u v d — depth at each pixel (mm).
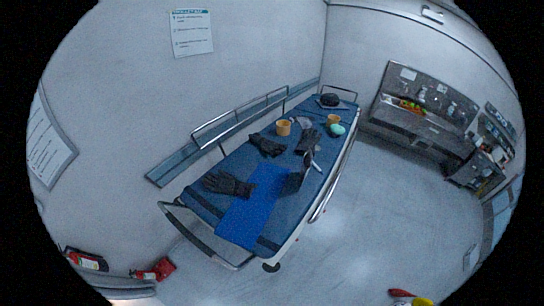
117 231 384
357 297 464
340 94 2060
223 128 897
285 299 555
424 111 1181
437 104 1142
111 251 288
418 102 1334
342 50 1508
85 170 246
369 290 499
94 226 243
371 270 687
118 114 341
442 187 1248
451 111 976
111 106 300
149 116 473
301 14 834
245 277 737
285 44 959
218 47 558
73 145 182
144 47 280
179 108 589
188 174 823
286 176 714
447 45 486
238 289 627
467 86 633
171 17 259
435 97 1107
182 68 485
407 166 1642
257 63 856
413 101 1377
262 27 669
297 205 594
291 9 708
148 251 599
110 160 361
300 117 1158
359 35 1202
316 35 1268
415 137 1367
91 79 170
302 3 725
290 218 546
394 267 635
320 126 1073
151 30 246
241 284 675
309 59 1450
